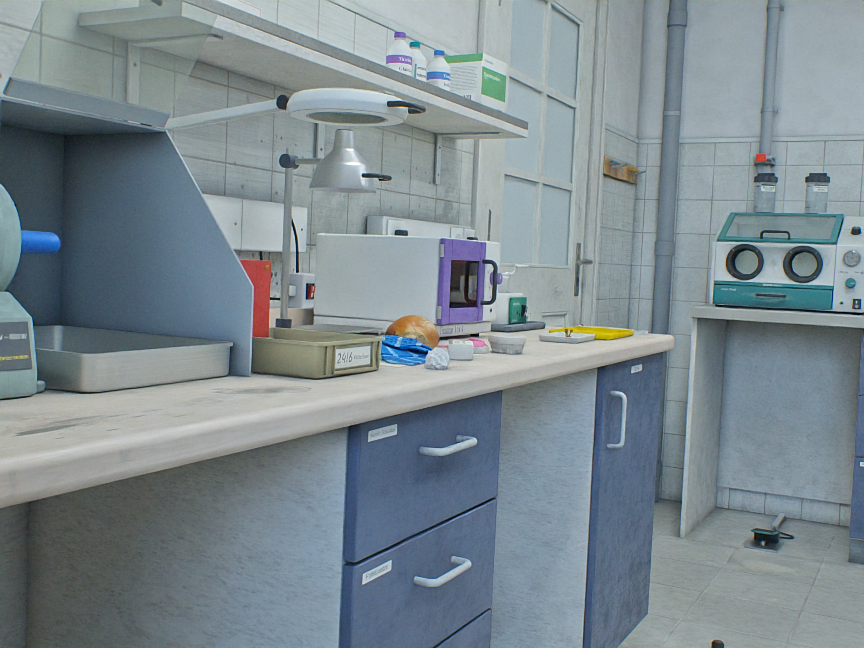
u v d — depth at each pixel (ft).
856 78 13.187
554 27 11.510
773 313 11.688
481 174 9.625
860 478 11.388
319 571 4.194
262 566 4.336
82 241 4.691
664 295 14.119
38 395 3.467
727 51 13.962
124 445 2.771
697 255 14.205
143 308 4.520
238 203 6.187
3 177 4.442
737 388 13.919
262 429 3.326
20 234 3.489
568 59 11.988
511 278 10.685
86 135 4.661
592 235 12.853
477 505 5.260
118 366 3.652
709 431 13.389
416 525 4.594
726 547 12.085
